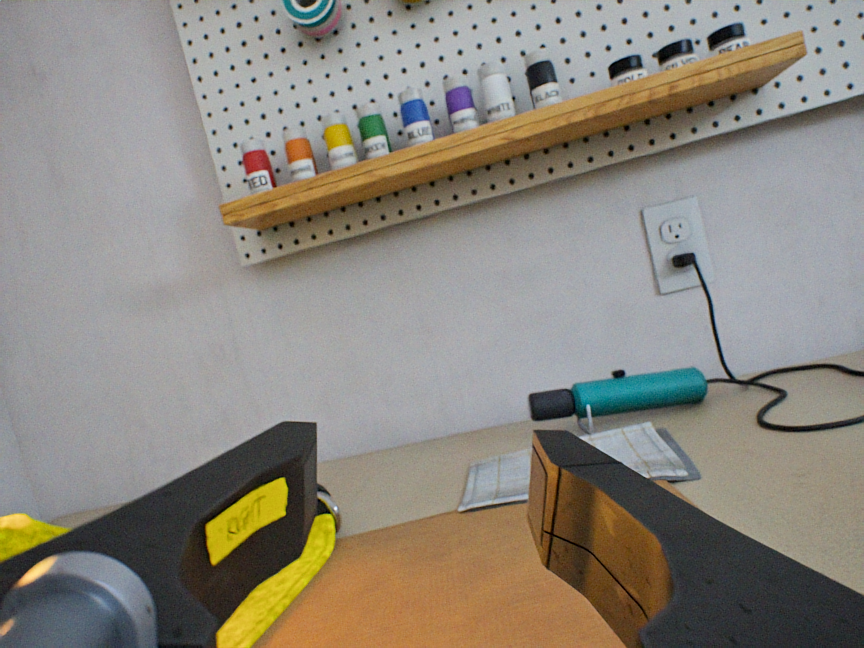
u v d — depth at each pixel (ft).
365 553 1.579
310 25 2.345
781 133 2.362
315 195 2.218
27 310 2.984
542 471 0.441
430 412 2.708
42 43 2.822
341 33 2.475
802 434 1.668
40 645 0.187
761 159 2.383
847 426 1.644
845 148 2.332
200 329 2.845
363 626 1.223
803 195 2.373
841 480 1.353
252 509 0.381
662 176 2.448
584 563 0.399
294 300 2.756
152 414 2.933
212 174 2.755
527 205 2.546
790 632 0.252
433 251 2.630
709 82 1.968
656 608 0.317
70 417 3.008
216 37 2.561
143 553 0.292
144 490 2.984
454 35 2.405
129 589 0.219
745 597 0.275
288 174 2.573
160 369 2.901
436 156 2.133
